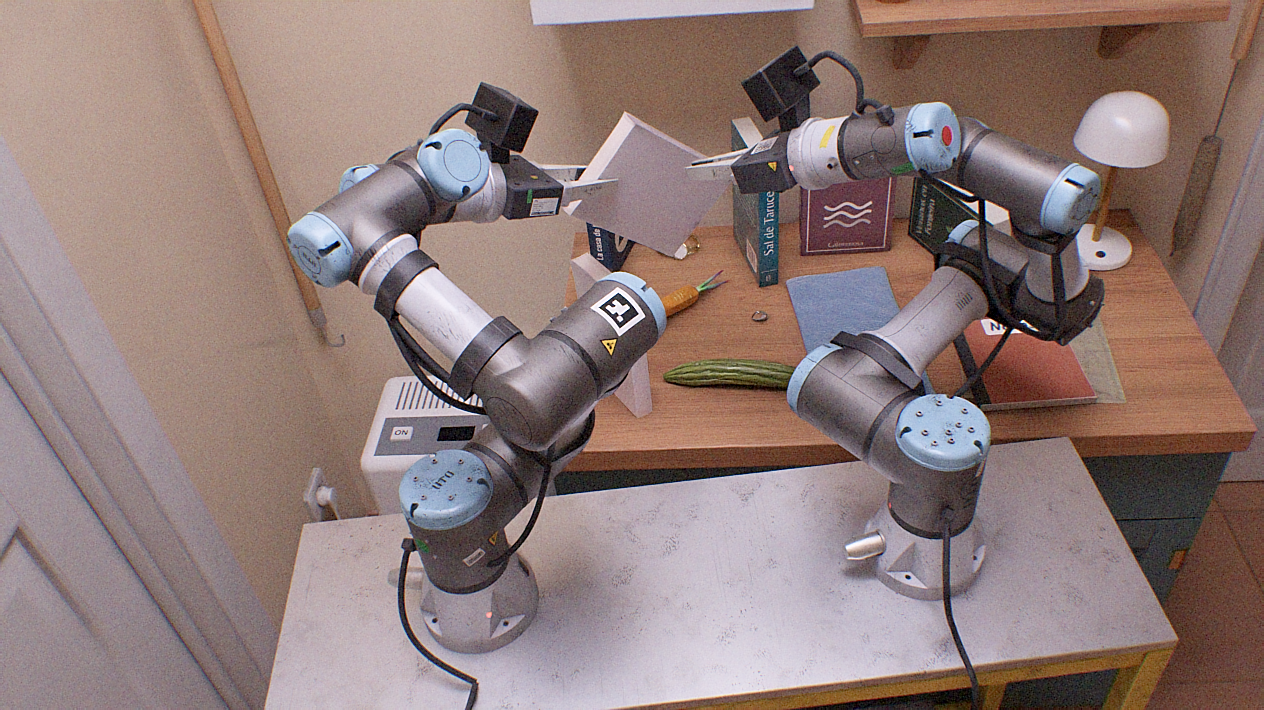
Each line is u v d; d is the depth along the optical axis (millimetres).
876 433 1017
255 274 1713
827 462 1301
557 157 1600
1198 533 2083
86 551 1355
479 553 997
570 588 1120
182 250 1478
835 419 1052
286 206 1680
